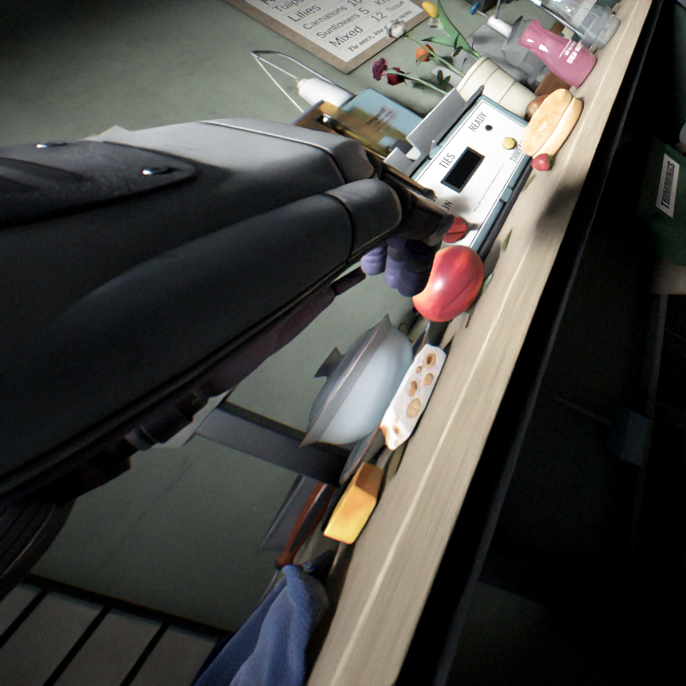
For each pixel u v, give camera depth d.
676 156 0.857
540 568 0.541
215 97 0.705
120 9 0.706
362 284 0.661
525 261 0.251
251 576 0.445
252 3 0.841
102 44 0.661
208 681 0.173
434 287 0.270
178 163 0.061
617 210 0.903
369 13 0.995
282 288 0.058
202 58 0.731
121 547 0.414
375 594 0.145
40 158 0.053
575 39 1.143
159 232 0.051
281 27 0.845
